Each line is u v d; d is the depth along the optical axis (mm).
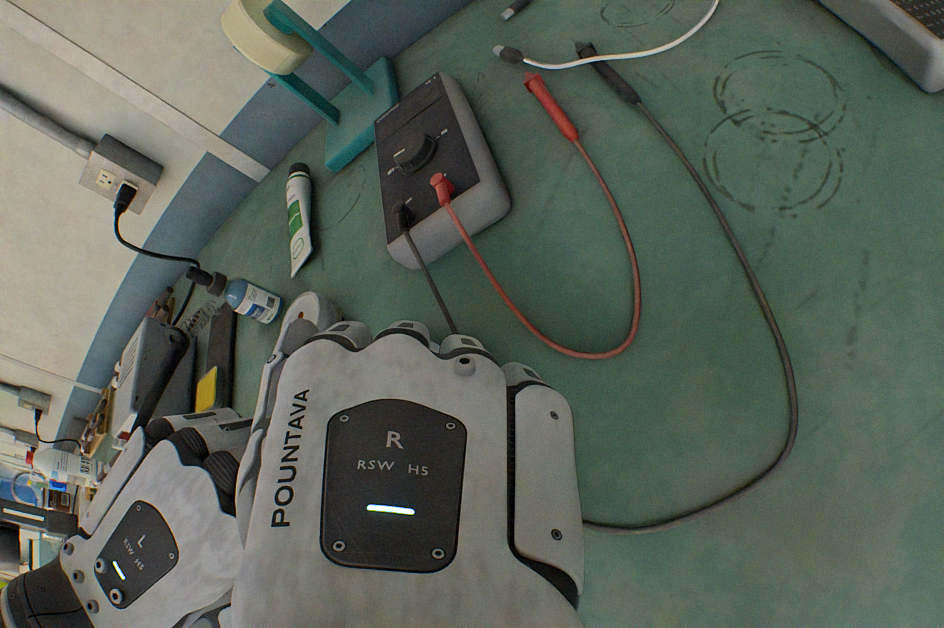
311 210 439
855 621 101
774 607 124
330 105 439
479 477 79
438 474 77
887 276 141
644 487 176
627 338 203
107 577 89
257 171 574
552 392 108
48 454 602
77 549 93
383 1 420
